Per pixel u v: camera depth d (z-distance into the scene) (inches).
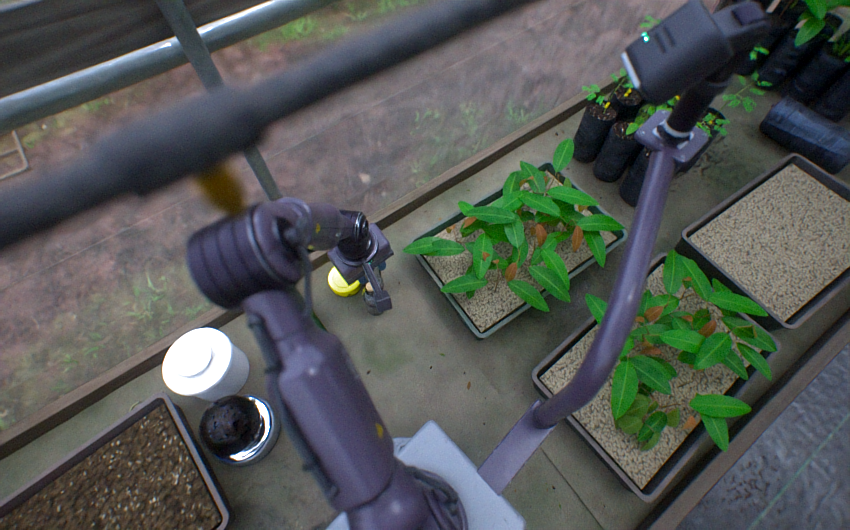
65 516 25.55
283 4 25.55
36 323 65.92
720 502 54.13
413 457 22.29
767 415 28.58
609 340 15.29
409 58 6.29
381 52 5.99
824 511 53.86
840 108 41.27
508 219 31.35
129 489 26.16
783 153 41.55
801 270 33.31
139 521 25.39
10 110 21.38
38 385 61.46
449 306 33.89
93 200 4.93
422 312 33.75
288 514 27.03
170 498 25.92
